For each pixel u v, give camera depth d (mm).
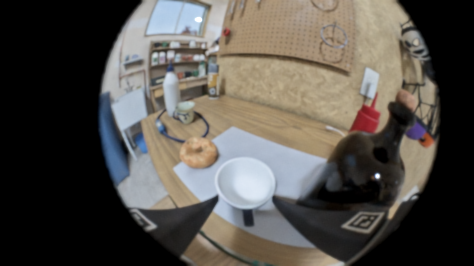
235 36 469
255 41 445
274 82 512
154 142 170
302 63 428
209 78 500
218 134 286
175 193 97
